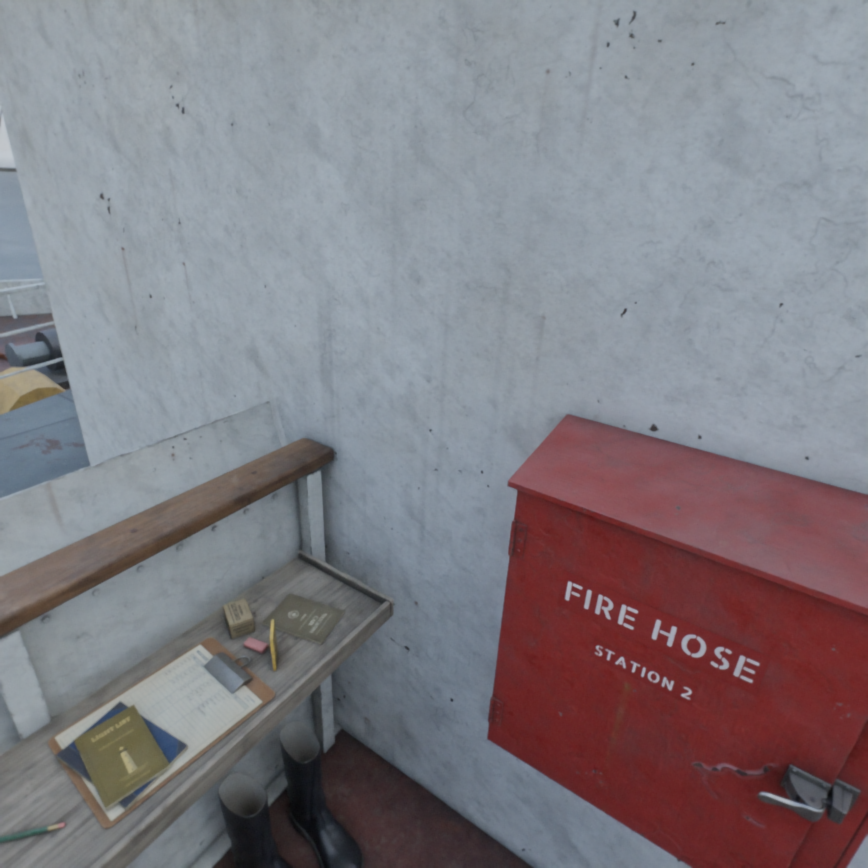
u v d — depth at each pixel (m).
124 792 0.885
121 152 1.585
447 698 1.555
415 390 1.251
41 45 1.636
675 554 0.781
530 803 1.499
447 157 1.023
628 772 0.964
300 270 1.333
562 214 0.938
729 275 0.828
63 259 1.990
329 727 1.845
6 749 1.024
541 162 0.930
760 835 0.853
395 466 1.368
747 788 0.839
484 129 0.966
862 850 1.005
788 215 0.765
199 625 1.230
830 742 0.743
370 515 1.484
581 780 1.036
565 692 0.986
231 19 1.203
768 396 0.851
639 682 0.888
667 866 1.290
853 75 0.683
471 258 1.063
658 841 0.977
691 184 0.818
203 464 1.387
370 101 1.076
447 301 1.125
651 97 0.810
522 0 0.866
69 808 0.875
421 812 1.707
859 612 0.657
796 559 0.718
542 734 1.056
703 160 0.800
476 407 1.171
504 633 1.025
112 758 0.934
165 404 1.915
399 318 1.210
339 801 1.727
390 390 1.295
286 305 1.402
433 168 1.046
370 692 1.773
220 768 0.950
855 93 0.687
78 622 1.075
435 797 1.750
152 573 1.185
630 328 0.936
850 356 0.777
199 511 1.178
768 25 0.712
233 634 1.194
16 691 0.944
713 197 0.807
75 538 1.154
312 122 1.170
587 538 0.855
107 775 0.908
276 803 1.714
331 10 1.059
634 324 0.930
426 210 1.084
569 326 0.996
